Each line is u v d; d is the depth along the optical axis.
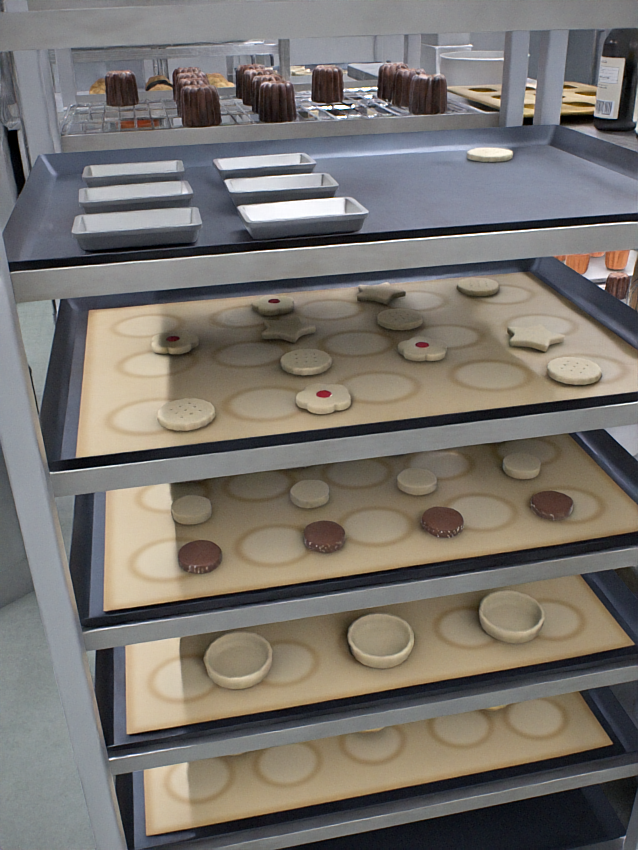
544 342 0.835
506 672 0.883
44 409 0.719
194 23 0.507
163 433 0.706
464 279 1.009
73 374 0.822
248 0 0.886
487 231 0.625
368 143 0.965
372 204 0.759
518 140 0.996
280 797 0.930
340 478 0.930
